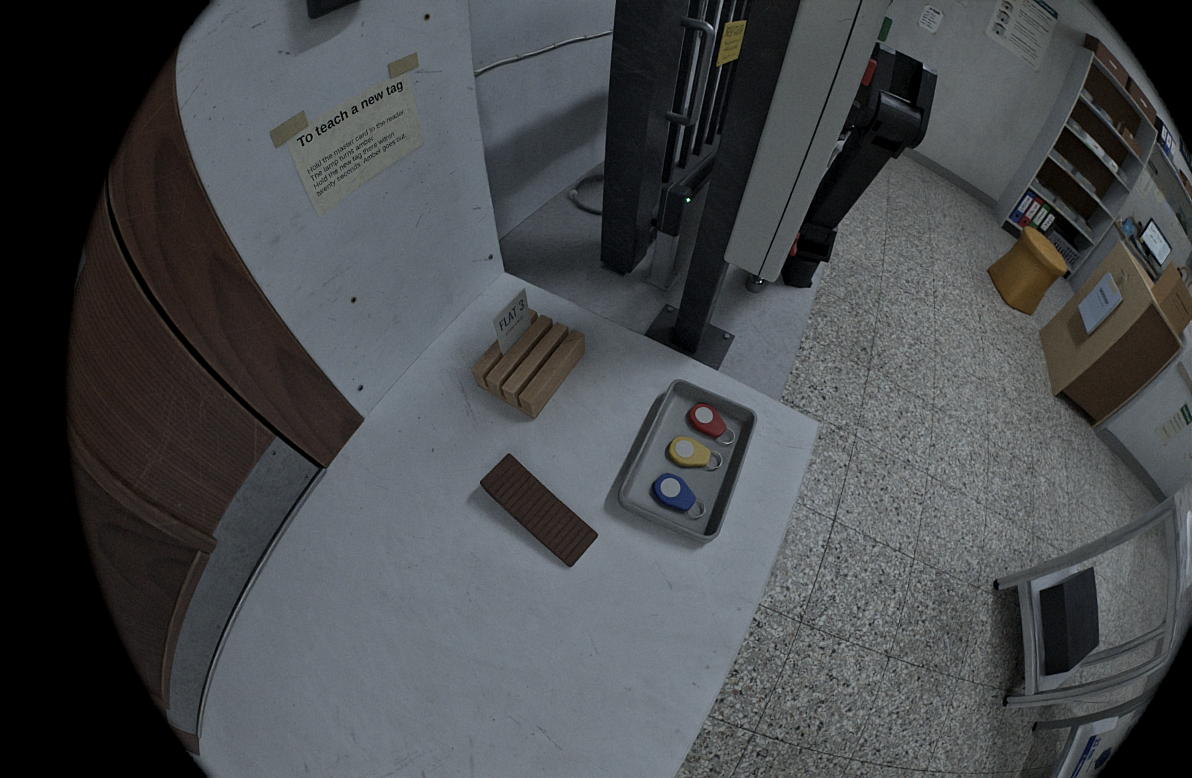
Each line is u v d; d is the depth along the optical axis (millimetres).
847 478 1131
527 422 417
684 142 680
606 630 322
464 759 240
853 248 1757
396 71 227
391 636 286
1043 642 724
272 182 185
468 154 358
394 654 278
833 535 1035
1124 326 1005
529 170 660
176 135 86
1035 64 1441
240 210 170
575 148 749
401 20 197
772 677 827
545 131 637
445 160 335
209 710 159
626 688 296
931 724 743
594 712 282
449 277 430
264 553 286
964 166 2462
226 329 196
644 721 282
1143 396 1053
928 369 1412
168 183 100
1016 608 926
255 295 213
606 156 512
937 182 2533
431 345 452
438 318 444
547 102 595
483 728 259
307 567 299
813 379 1307
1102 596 921
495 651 298
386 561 321
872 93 361
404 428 394
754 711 780
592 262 681
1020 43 1399
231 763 125
